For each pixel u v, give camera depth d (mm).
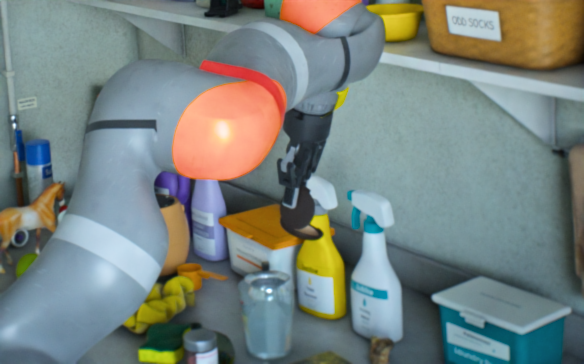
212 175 1480
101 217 1418
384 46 1980
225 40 1663
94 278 1390
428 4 1873
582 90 1608
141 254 1415
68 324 1410
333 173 2488
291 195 1931
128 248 1407
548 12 1695
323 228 2186
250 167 1495
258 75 1549
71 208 1453
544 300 1915
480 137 2120
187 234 2434
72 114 3022
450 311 1941
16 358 1357
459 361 1944
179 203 2439
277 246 2284
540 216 2029
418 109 2245
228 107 1468
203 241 2523
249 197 2735
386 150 2338
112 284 1394
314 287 2197
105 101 1525
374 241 2073
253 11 2420
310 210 1934
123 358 2086
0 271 2522
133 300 1416
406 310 2213
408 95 2262
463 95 2141
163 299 2229
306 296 2217
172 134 1469
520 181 2056
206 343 1901
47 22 2956
